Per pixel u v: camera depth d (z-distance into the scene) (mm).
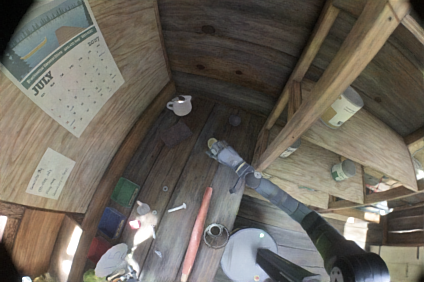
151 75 588
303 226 450
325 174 730
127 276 304
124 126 540
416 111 318
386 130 450
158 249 479
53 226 252
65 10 135
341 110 330
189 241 510
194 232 498
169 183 614
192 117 788
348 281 131
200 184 624
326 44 368
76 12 163
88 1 171
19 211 146
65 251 248
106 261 302
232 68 628
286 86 572
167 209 561
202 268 461
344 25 281
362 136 403
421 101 273
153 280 413
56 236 259
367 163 350
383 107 429
